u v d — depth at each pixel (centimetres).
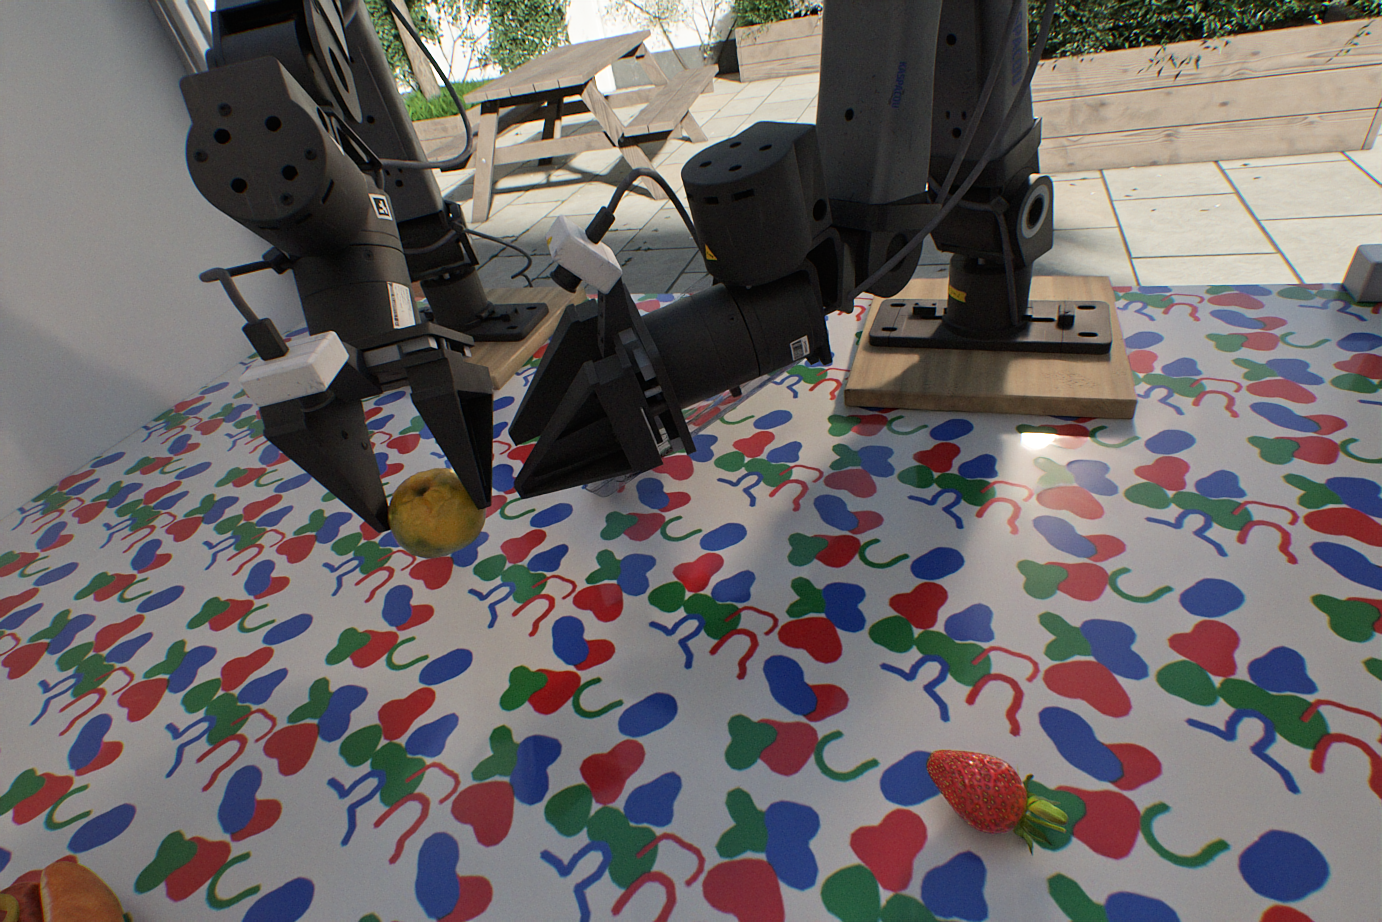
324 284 38.0
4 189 67.7
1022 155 48.3
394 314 39.3
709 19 686.2
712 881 31.4
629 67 739.1
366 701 43.1
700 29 694.5
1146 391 53.0
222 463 70.3
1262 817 29.5
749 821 33.2
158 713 45.4
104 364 76.7
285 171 31.4
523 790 36.5
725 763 35.7
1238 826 29.4
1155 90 301.6
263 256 38.4
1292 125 294.0
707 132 527.7
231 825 38.0
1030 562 42.2
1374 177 270.5
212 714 44.5
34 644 53.2
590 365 37.5
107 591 56.9
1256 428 47.7
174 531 62.1
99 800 40.9
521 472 40.7
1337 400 48.4
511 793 36.5
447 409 38.3
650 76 485.7
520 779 37.1
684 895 31.2
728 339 39.3
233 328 89.7
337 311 38.1
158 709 45.7
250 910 34.2
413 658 45.2
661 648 42.2
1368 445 44.7
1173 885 28.2
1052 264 262.2
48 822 40.3
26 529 67.1
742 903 30.5
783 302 39.2
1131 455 47.9
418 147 65.8
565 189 472.7
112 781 41.8
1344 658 34.2
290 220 31.6
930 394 54.9
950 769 30.6
